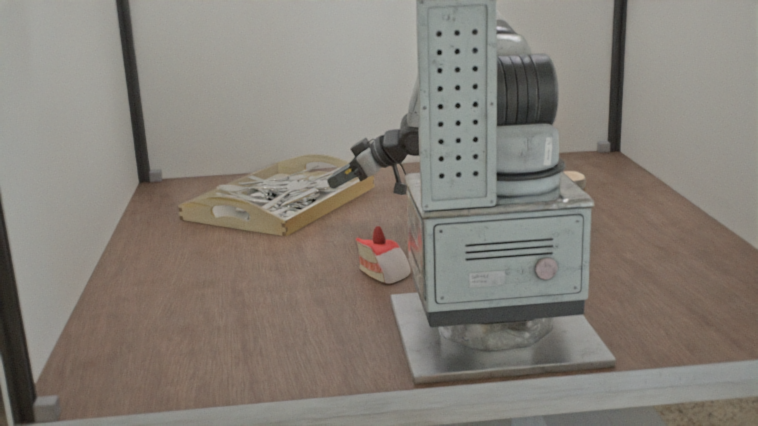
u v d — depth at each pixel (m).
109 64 2.196
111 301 1.728
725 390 1.448
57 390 1.412
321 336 1.555
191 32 2.401
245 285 1.778
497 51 1.443
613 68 2.532
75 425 1.330
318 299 1.702
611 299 1.656
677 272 1.763
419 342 1.486
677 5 2.165
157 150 2.486
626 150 2.560
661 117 2.301
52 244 1.588
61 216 1.660
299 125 2.509
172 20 2.386
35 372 1.441
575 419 2.038
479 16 1.273
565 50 2.528
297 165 2.452
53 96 1.664
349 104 2.506
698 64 2.074
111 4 2.275
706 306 1.615
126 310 1.686
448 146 1.326
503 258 1.388
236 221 2.090
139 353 1.520
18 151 1.433
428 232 1.364
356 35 2.451
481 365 1.405
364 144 1.991
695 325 1.545
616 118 2.581
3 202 1.343
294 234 2.045
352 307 1.663
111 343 1.559
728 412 2.858
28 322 1.423
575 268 1.407
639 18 2.402
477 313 1.419
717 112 1.997
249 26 2.412
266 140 2.511
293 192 2.262
